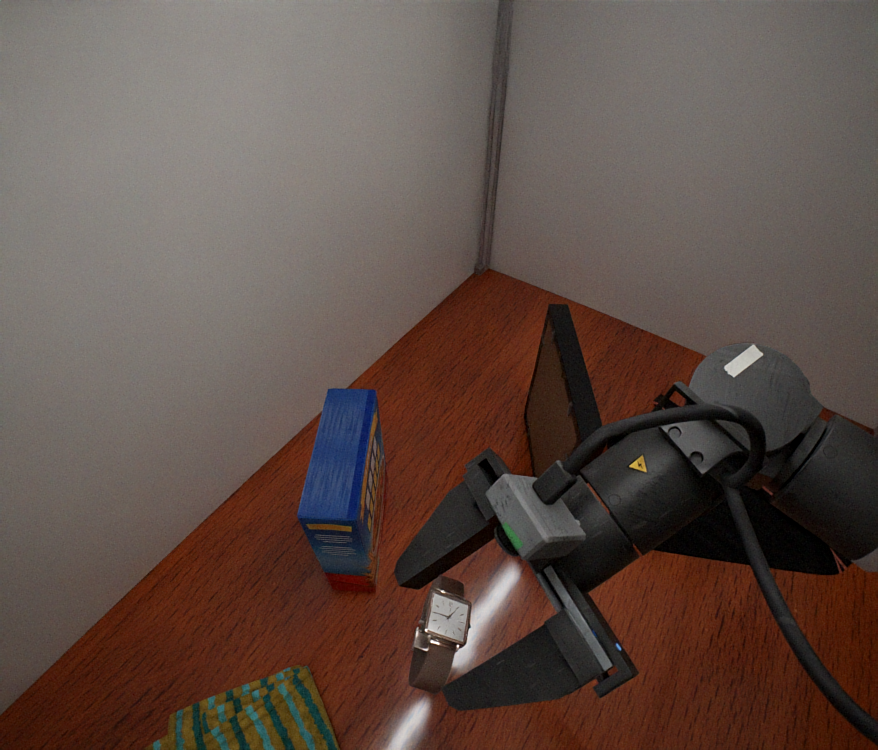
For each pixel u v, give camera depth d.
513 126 0.843
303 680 0.477
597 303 0.976
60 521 0.448
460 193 0.871
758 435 0.172
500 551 0.624
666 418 0.175
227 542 0.625
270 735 0.444
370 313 0.791
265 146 0.478
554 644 0.227
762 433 0.173
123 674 0.502
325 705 0.492
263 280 0.560
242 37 0.400
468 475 0.289
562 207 0.889
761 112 0.604
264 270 0.555
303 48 0.459
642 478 0.229
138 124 0.361
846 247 0.637
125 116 0.349
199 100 0.396
